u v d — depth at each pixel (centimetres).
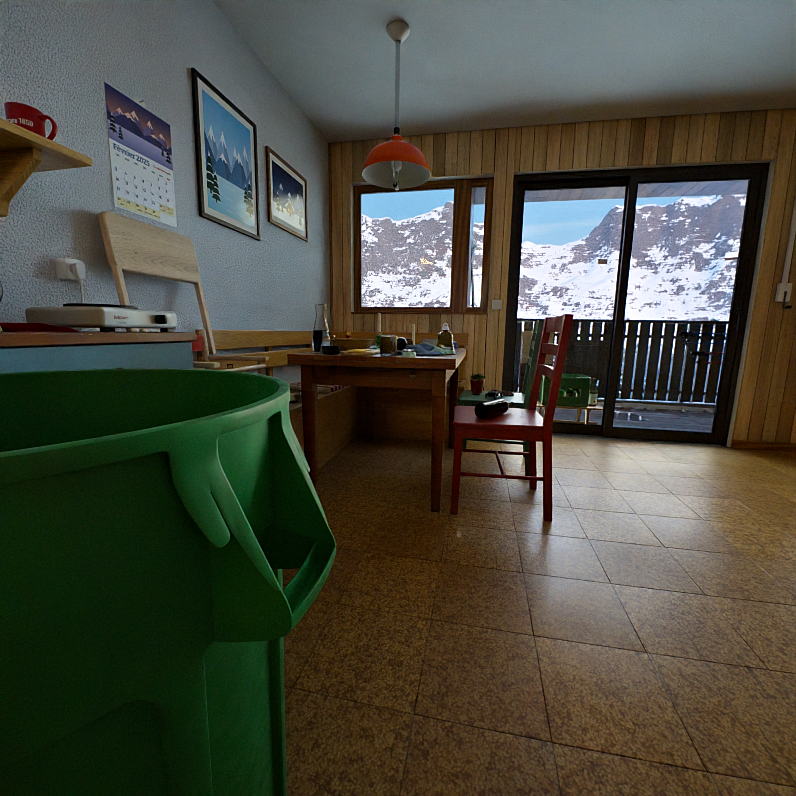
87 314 97.2
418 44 206.6
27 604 25.5
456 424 173.7
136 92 143.1
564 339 161.3
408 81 238.2
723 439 299.9
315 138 295.6
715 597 124.5
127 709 32.7
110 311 98.7
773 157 259.3
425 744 78.7
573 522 174.7
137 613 30.9
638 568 140.2
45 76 112.7
